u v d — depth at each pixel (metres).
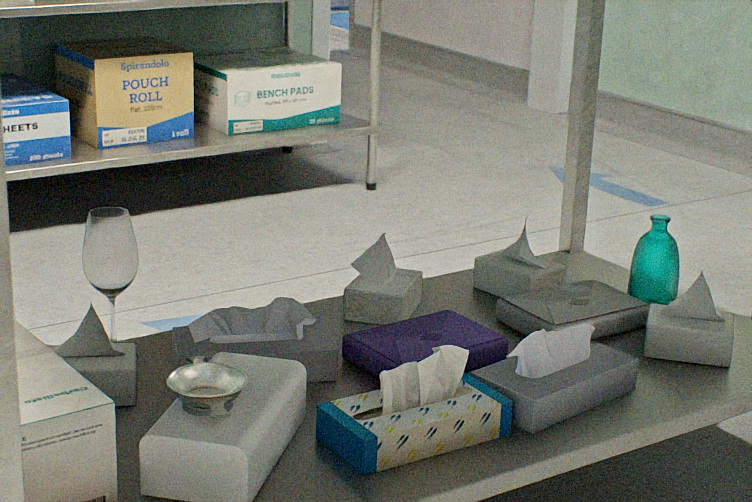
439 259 3.056
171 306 2.716
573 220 2.478
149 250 3.048
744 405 1.913
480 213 3.417
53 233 3.144
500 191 3.621
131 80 3.199
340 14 6.568
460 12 5.015
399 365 1.874
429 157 3.948
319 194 3.534
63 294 2.761
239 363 1.751
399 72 5.202
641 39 4.257
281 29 3.858
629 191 3.662
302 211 3.381
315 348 1.894
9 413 1.238
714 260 3.116
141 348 2.000
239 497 1.546
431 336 1.969
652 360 2.021
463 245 3.159
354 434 1.643
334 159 3.889
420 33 5.249
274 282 2.872
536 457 1.704
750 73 3.911
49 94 3.122
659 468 2.112
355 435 1.641
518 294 2.163
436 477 1.644
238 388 1.589
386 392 1.688
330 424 1.693
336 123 3.547
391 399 1.694
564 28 4.476
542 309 2.097
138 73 3.204
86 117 3.230
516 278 2.221
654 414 1.839
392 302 2.101
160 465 1.556
